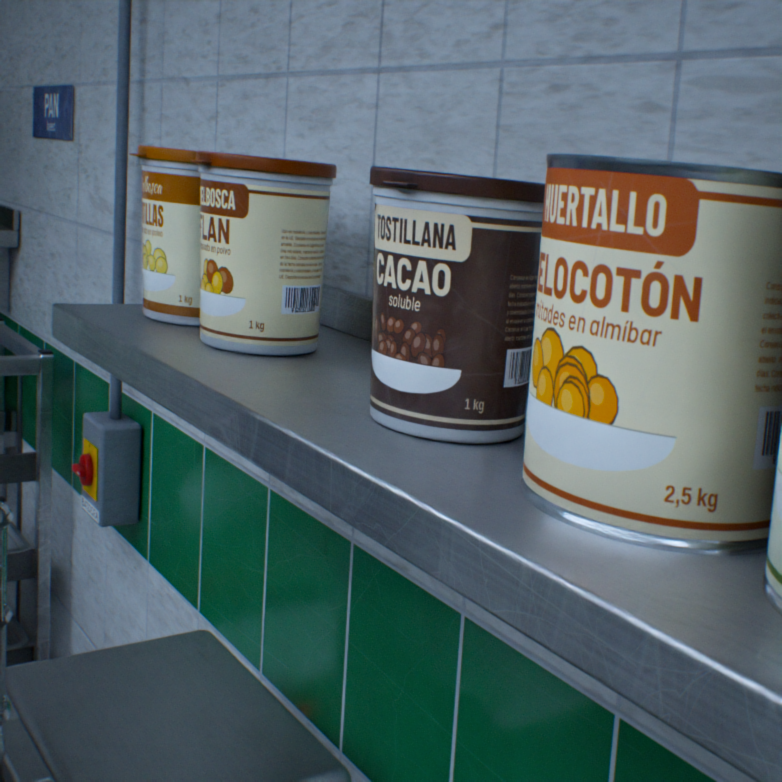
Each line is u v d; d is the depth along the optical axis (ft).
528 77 2.866
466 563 1.704
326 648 3.874
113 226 5.685
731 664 1.286
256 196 2.942
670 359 1.647
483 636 3.096
